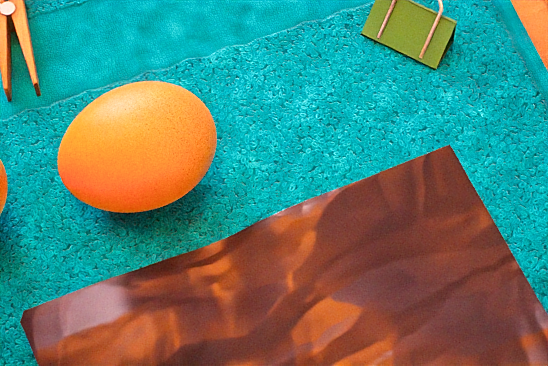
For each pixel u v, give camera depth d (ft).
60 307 1.637
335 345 1.642
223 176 1.764
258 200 1.749
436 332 1.654
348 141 1.785
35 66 1.816
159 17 1.865
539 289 1.698
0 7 1.824
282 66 1.832
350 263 1.683
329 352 1.640
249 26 1.859
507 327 1.667
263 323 1.663
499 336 1.661
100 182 1.642
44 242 1.726
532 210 1.743
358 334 1.645
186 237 1.728
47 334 1.625
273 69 1.830
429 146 1.781
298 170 1.767
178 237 1.728
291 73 1.828
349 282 1.671
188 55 1.840
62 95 1.814
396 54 1.840
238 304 1.680
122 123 1.630
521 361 1.648
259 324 1.664
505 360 1.649
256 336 1.661
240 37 1.851
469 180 1.752
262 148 1.781
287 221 1.714
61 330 1.627
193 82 1.822
